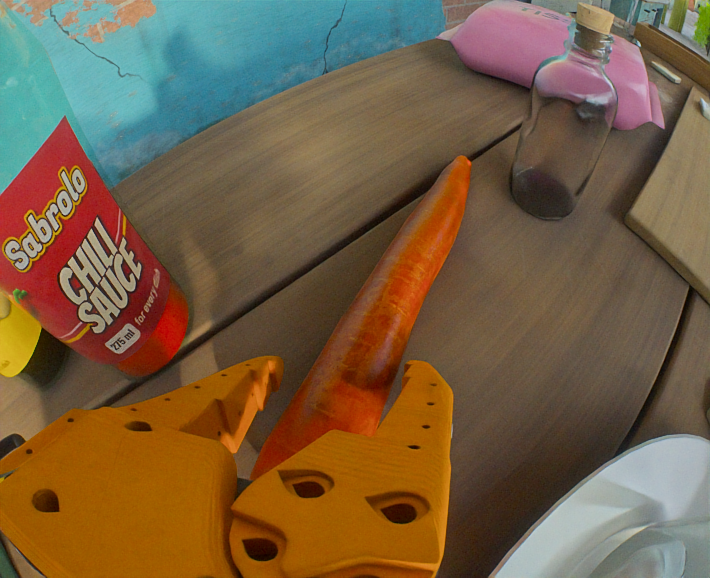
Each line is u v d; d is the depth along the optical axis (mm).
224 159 194
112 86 577
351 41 986
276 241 153
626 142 201
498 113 217
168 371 111
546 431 94
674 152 181
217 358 117
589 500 64
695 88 283
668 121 229
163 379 109
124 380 106
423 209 137
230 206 168
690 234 133
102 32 479
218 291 136
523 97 233
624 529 57
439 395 72
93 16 438
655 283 127
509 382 108
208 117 827
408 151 191
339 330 104
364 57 1062
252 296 136
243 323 127
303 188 174
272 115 223
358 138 200
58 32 391
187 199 174
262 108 231
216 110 832
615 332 115
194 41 667
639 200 150
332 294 135
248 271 143
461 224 156
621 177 176
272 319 128
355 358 94
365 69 263
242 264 145
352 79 252
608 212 158
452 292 134
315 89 244
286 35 831
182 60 676
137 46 567
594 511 62
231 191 176
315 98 235
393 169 181
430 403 69
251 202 170
